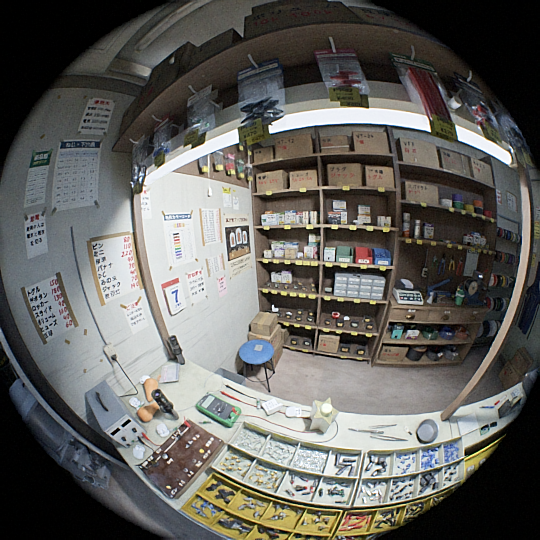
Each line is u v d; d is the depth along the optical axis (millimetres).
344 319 1658
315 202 1546
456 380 786
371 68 129
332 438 370
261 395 597
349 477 174
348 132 1185
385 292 1310
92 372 366
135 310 616
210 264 1095
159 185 668
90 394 289
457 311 901
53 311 254
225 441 383
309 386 1341
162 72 199
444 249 1093
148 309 684
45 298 226
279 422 467
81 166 288
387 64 105
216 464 261
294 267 1836
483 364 172
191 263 941
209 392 600
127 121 308
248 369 1604
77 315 355
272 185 1401
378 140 916
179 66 182
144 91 242
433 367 1106
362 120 206
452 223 982
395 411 849
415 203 978
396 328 1271
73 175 269
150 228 669
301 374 1499
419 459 133
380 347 1329
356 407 1021
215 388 625
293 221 1603
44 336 195
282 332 1825
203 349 1052
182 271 882
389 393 1050
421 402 808
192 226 917
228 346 1331
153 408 436
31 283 168
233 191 1241
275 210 1737
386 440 294
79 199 327
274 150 1331
